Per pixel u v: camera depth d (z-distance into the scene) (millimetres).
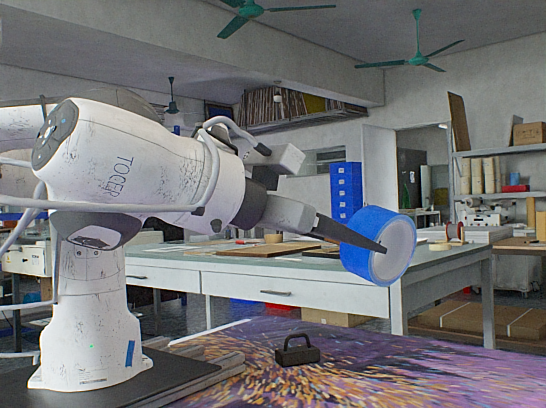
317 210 8722
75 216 464
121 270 795
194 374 787
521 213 6560
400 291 1605
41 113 540
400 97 7632
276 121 8339
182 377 775
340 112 7495
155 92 8659
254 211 506
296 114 8064
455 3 5286
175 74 7623
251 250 2293
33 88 7070
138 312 4051
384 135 7479
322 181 8634
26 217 499
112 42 4392
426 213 9966
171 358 875
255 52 5526
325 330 1161
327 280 1791
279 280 1946
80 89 7606
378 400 745
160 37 4543
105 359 755
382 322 4359
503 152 5834
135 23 4344
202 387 820
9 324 4143
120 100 528
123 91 538
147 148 428
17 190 751
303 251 2096
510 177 6184
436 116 7271
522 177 6539
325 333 1135
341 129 8348
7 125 540
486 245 2249
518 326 3195
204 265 2228
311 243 2713
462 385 792
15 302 3798
